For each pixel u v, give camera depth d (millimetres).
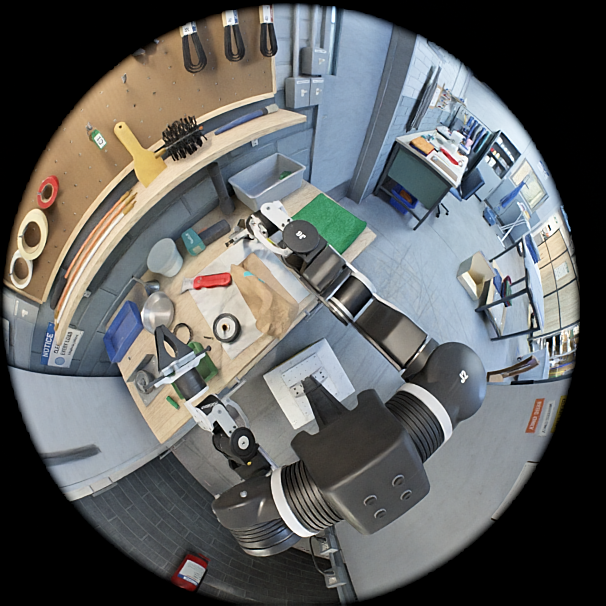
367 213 1661
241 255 516
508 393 324
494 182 1354
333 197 1534
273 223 307
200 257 519
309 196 581
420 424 129
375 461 102
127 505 293
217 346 453
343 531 442
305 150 638
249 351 451
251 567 361
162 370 260
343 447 144
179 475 911
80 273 214
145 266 500
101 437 321
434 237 1624
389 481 94
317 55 186
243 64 167
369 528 77
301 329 1367
